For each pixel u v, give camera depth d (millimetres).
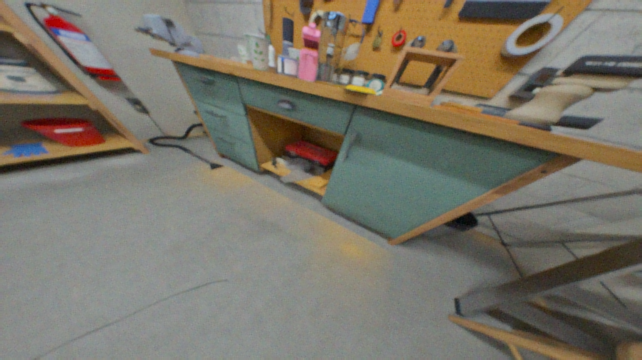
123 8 913
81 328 422
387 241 861
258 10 872
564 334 489
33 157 801
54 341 396
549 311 691
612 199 656
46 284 481
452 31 569
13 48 753
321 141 1246
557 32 445
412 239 913
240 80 615
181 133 1527
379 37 678
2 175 783
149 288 517
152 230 683
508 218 921
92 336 414
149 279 537
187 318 473
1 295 446
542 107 331
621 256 388
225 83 670
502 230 988
